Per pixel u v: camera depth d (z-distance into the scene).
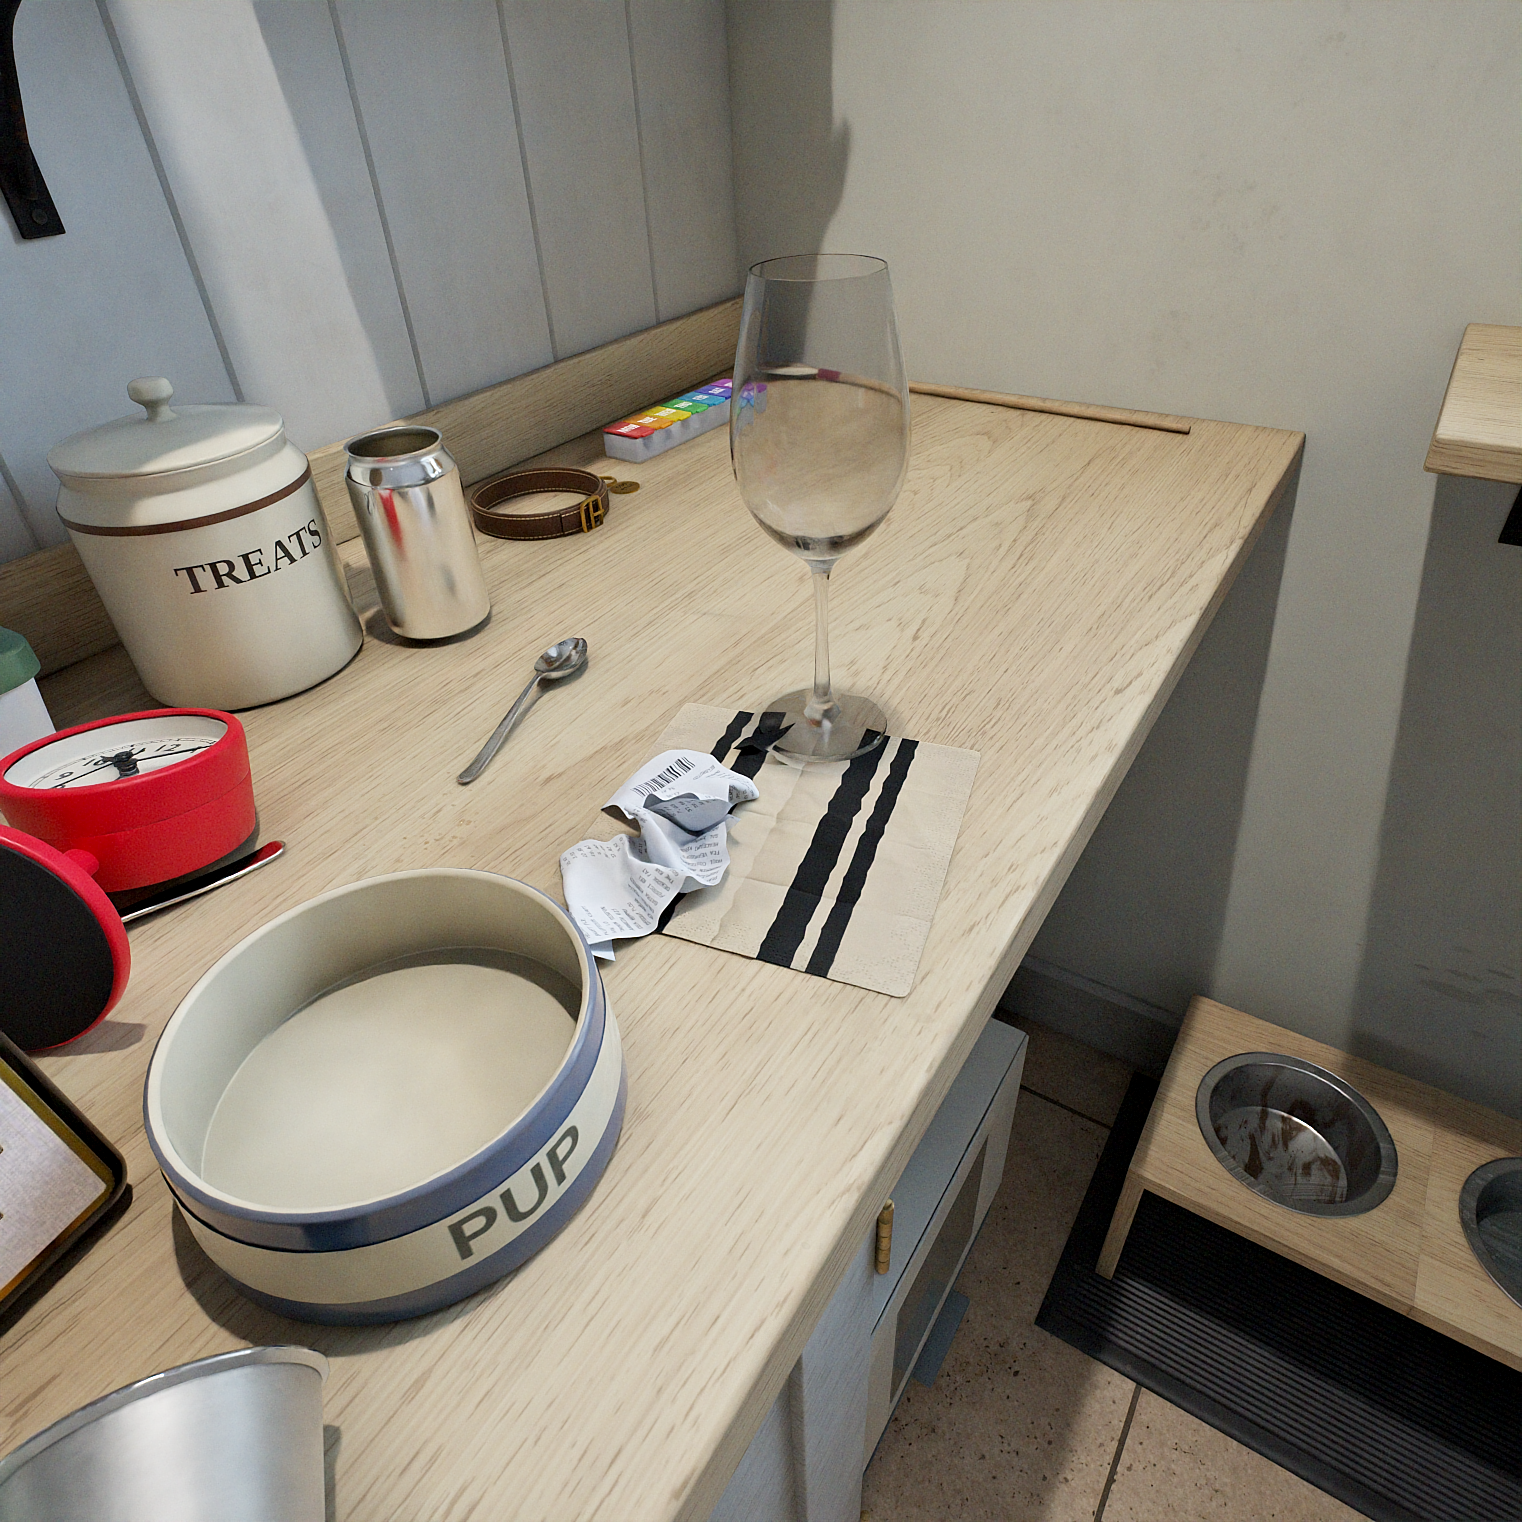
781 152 1.004
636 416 0.907
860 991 0.387
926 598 0.650
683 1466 0.261
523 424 0.879
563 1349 0.285
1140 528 0.725
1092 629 0.608
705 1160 0.331
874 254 1.007
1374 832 1.039
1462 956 1.058
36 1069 0.303
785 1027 0.374
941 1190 0.842
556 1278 0.302
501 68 0.769
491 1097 0.343
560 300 0.891
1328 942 1.139
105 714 0.575
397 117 0.710
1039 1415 1.053
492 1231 0.289
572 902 0.421
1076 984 1.380
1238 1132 1.112
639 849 0.456
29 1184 0.297
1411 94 0.726
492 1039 0.363
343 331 0.724
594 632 0.631
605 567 0.708
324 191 0.681
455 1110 0.339
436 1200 0.272
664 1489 0.257
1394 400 0.830
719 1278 0.300
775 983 0.392
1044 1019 1.451
